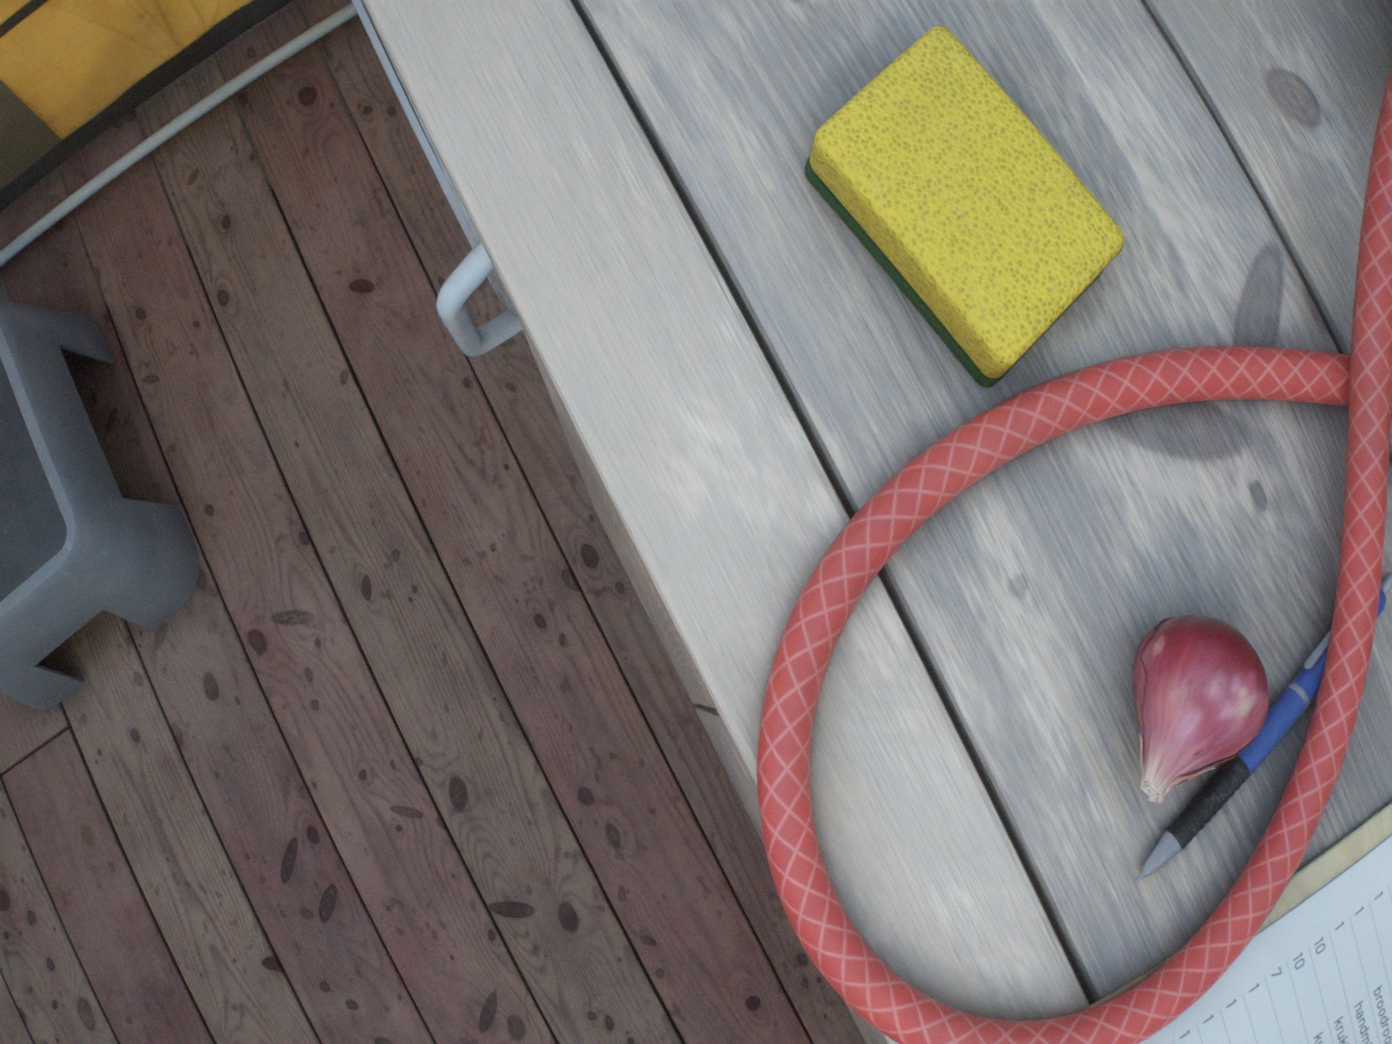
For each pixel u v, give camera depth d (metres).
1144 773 0.362
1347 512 0.373
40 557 1.072
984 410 0.399
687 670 0.692
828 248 0.405
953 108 0.378
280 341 1.321
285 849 1.263
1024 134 0.377
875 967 0.366
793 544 0.395
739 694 0.389
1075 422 0.385
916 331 0.402
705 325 0.402
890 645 0.392
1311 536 0.396
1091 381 0.384
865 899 0.383
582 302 0.402
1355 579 0.367
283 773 1.271
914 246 0.373
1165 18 0.417
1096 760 0.387
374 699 1.281
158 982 1.245
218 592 1.293
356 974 1.250
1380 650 0.392
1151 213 0.407
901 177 0.375
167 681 1.280
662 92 0.410
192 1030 1.240
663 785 1.274
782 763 0.371
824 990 1.252
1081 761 0.387
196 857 1.261
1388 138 0.343
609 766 1.276
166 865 1.259
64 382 1.170
